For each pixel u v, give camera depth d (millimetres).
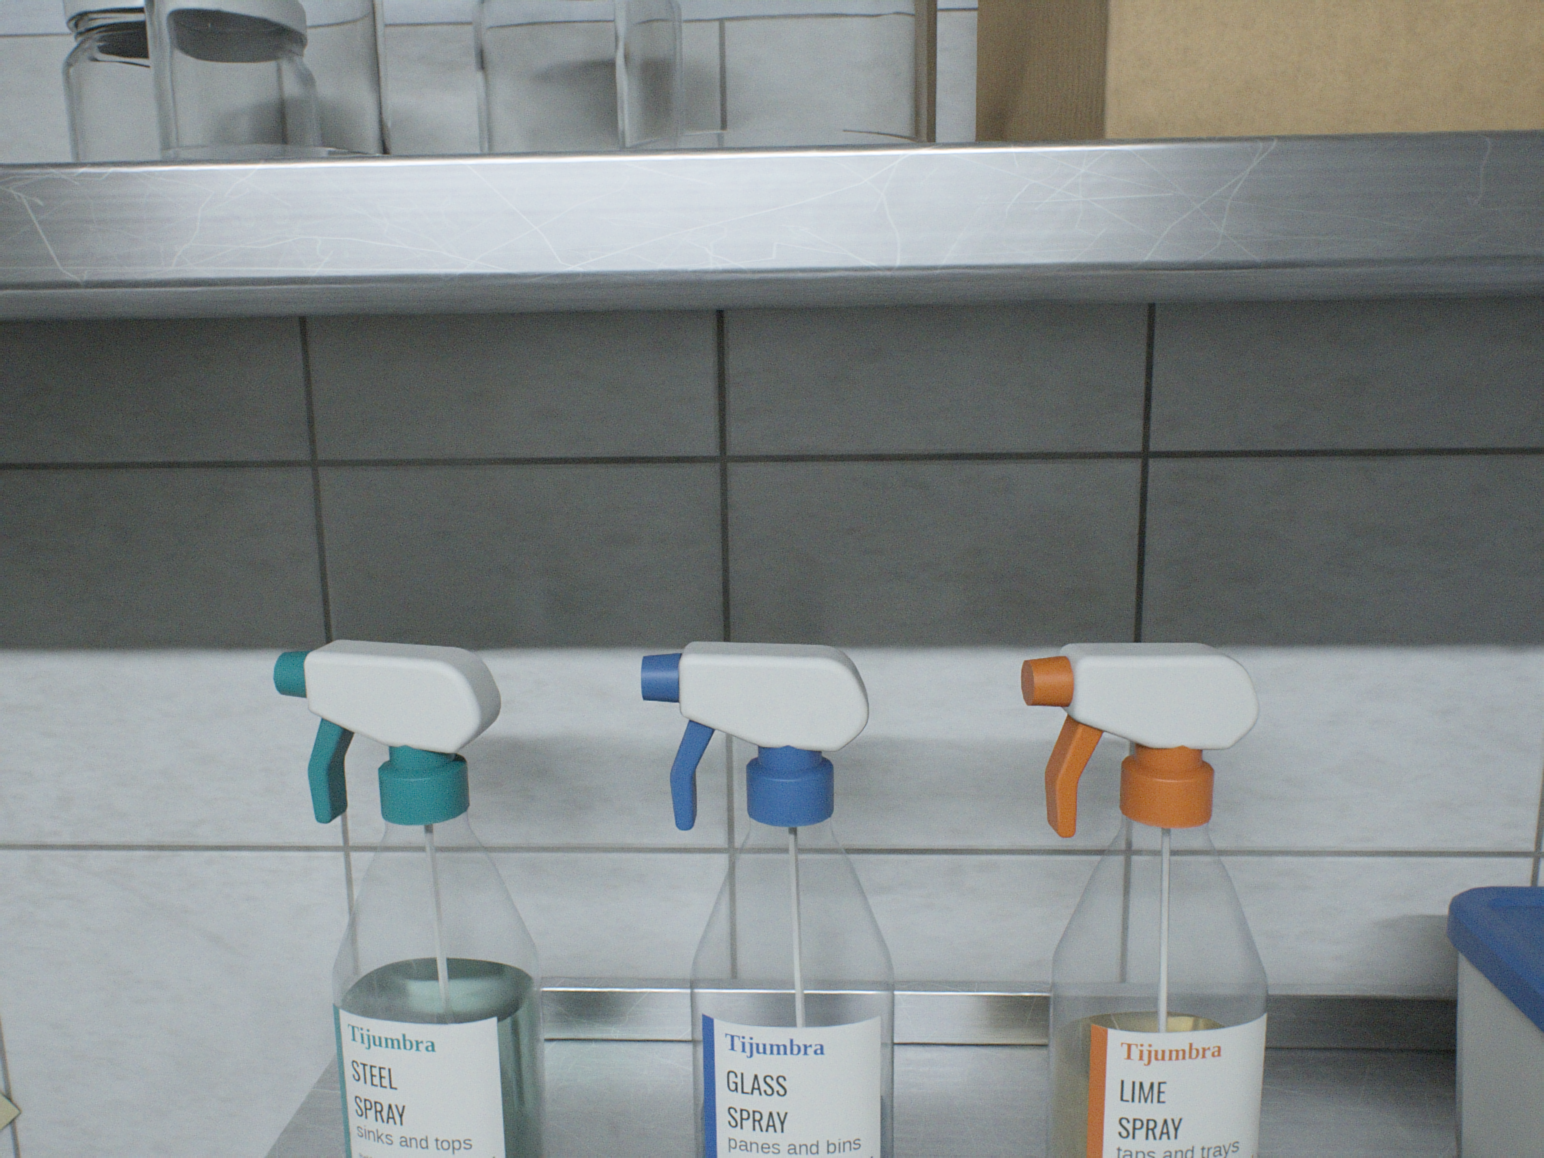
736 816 634
